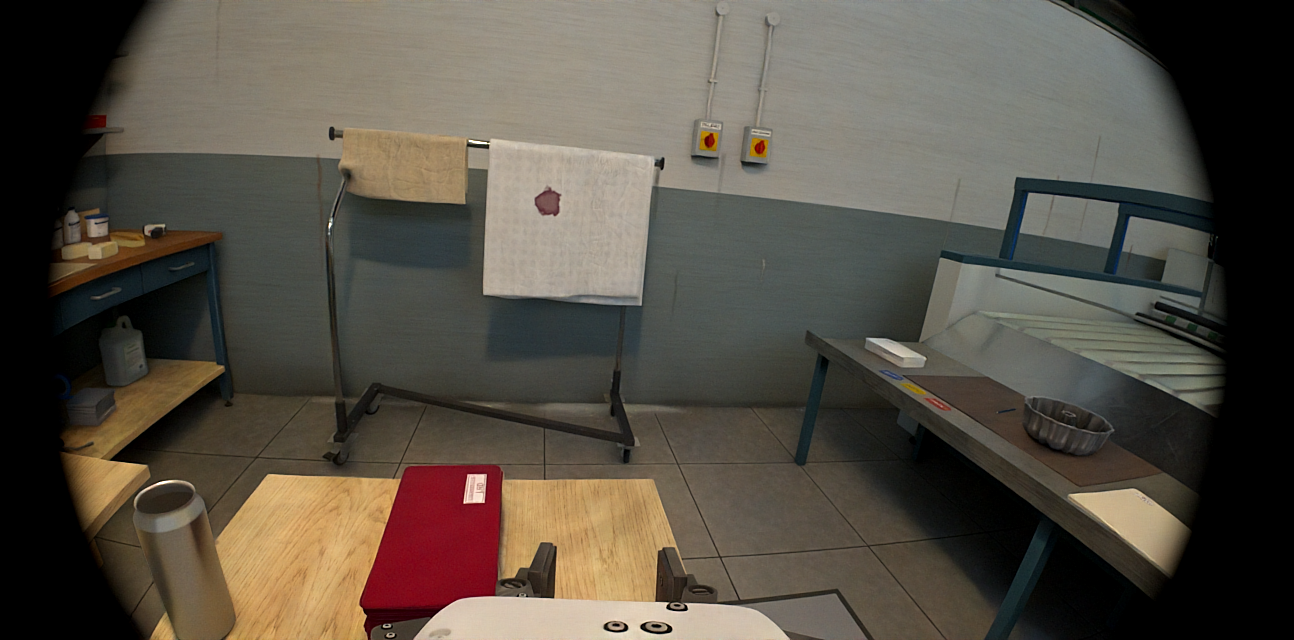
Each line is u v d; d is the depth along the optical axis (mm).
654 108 2421
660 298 2713
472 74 2239
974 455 1347
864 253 2843
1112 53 2743
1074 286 2556
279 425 2229
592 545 674
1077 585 1672
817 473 2358
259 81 2076
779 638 126
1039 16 2595
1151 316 2572
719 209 2624
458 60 2210
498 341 2630
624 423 2331
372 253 2392
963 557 1831
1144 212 2432
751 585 1637
